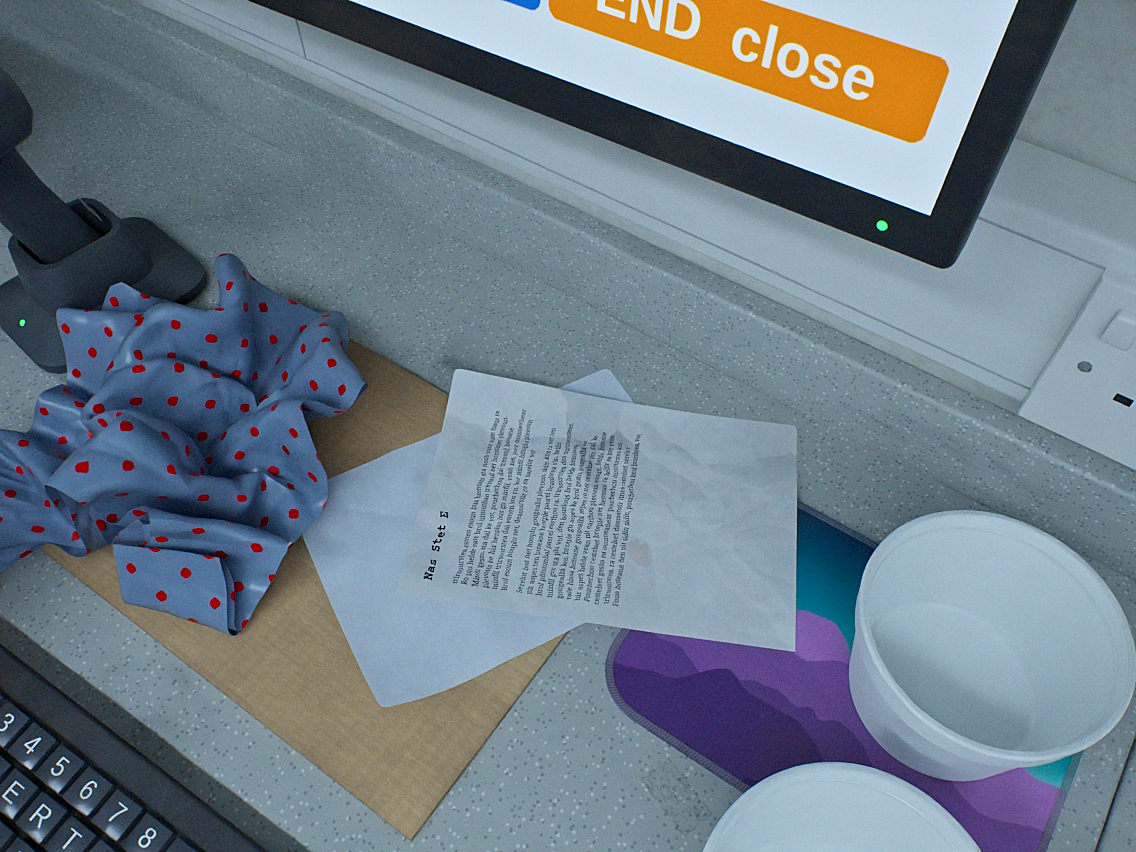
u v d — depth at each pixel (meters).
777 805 0.391
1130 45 0.354
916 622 0.488
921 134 0.264
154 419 0.479
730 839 0.378
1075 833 0.438
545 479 0.542
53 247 0.569
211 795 0.445
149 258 0.616
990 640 0.482
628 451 0.558
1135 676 0.398
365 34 0.351
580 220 0.590
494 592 0.500
